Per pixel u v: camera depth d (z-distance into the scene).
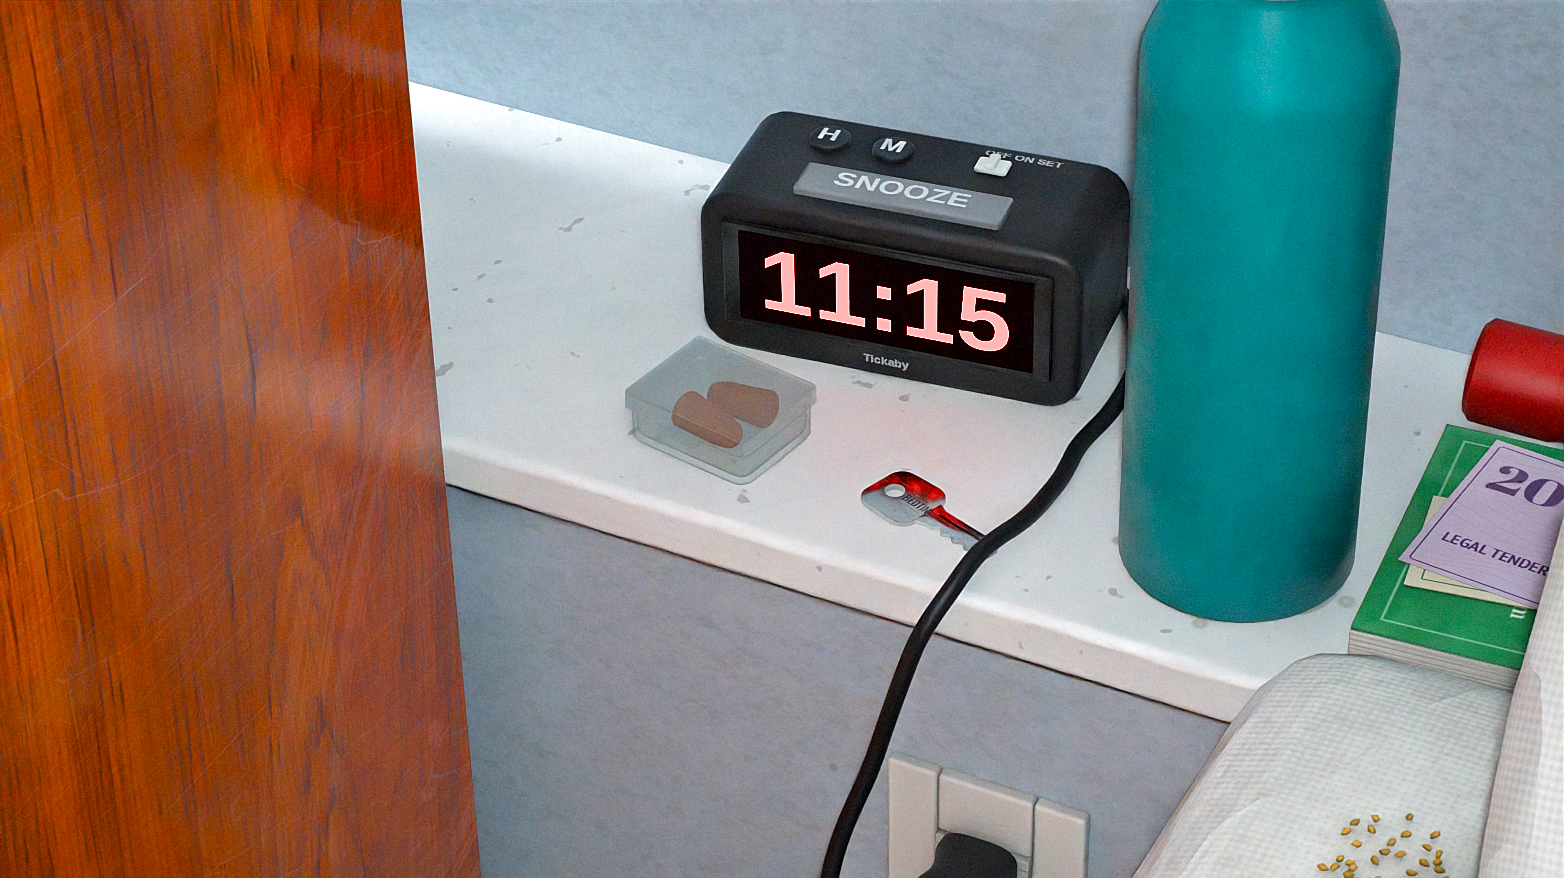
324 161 1.048
